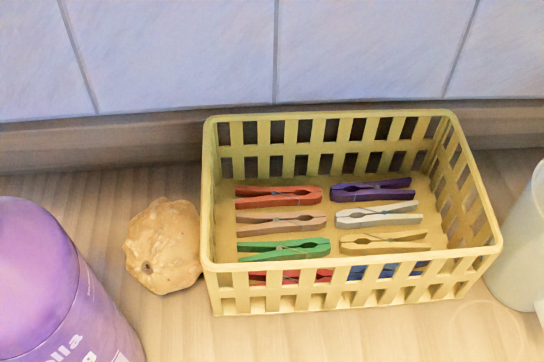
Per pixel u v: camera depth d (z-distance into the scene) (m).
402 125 0.378
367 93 0.397
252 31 0.338
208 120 0.356
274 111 0.397
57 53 0.336
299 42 0.350
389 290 0.332
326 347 0.337
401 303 0.355
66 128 0.385
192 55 0.352
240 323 0.348
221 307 0.337
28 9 0.303
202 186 0.321
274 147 0.391
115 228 0.396
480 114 0.409
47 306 0.177
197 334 0.342
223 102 0.394
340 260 0.288
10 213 0.185
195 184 0.424
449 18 0.338
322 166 0.438
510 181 0.430
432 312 0.353
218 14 0.324
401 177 0.428
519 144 0.450
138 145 0.409
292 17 0.331
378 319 0.350
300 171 0.435
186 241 0.321
